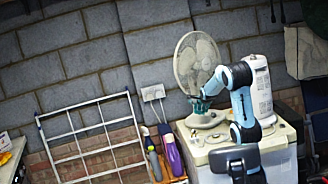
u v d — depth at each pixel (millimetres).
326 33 2250
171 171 2605
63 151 2798
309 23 2332
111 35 2470
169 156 2488
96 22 2404
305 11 2327
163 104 2681
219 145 2123
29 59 2418
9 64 2399
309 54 2479
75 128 2735
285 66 2832
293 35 2432
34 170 2818
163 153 2866
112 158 2911
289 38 2458
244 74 1507
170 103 2688
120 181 3019
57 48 2429
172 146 2469
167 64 2548
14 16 2248
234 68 1505
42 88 2538
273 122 2197
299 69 2533
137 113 2782
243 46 2694
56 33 2378
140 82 2570
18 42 2342
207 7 2505
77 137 2771
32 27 2317
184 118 2766
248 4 2545
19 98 2532
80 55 2490
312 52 2484
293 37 2443
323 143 2937
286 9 2611
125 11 2314
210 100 2034
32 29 2324
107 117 2748
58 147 2775
